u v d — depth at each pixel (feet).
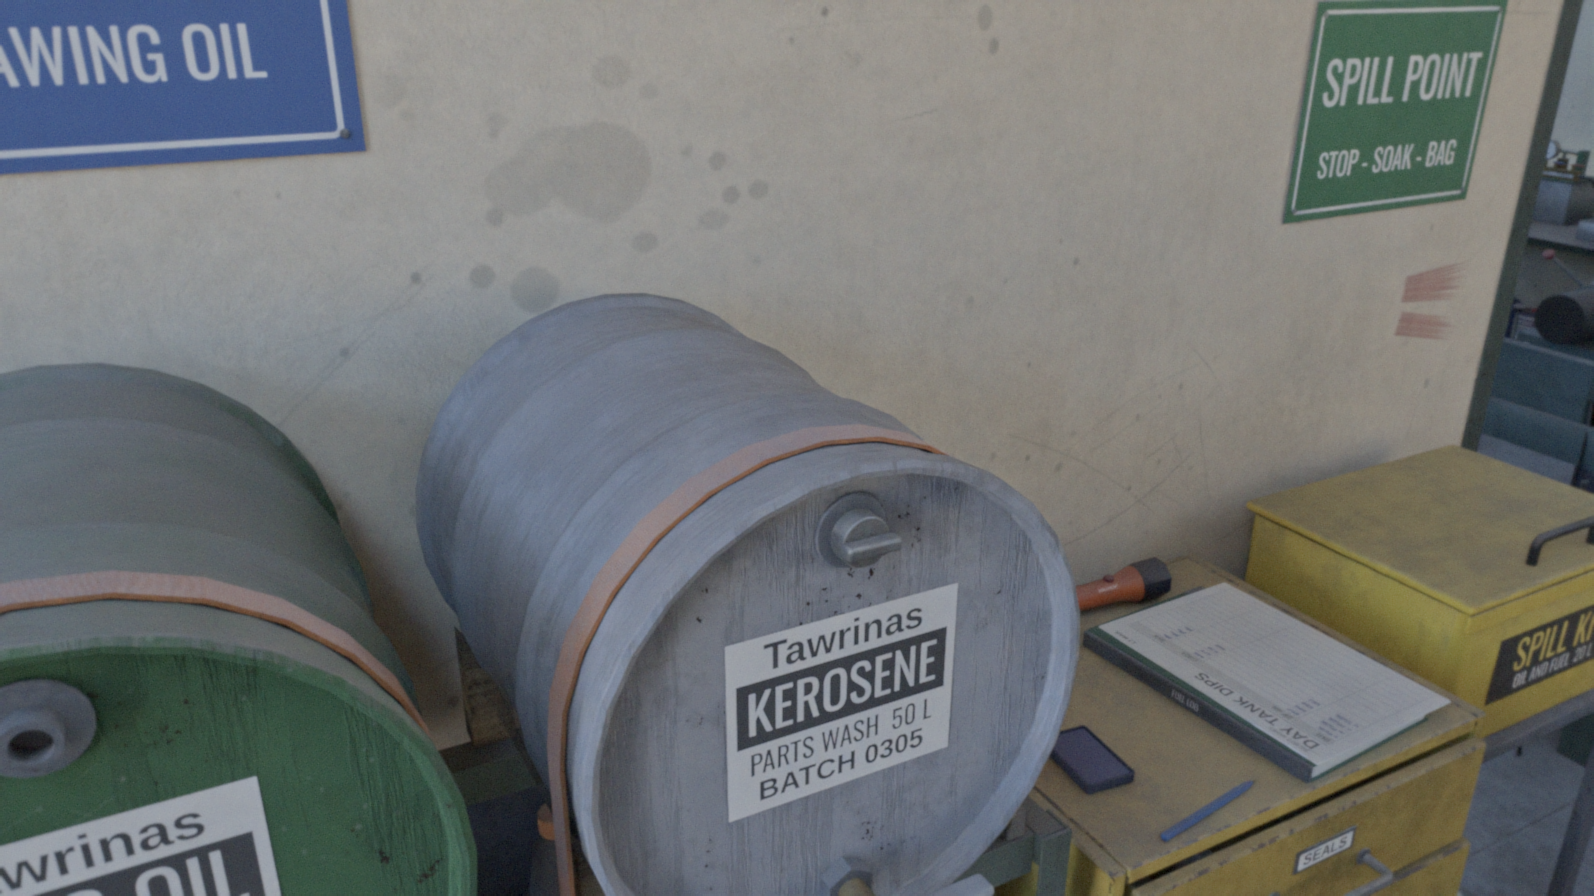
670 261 3.659
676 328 3.245
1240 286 4.912
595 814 2.271
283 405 3.256
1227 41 4.434
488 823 3.898
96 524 2.068
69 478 2.293
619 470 2.532
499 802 3.891
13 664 1.688
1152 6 4.213
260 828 2.010
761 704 2.447
